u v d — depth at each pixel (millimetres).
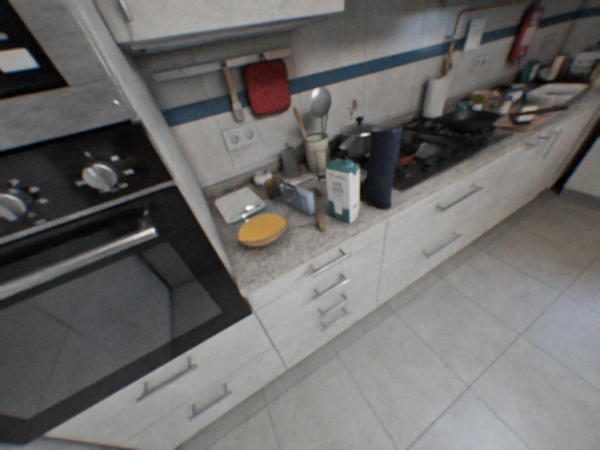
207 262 500
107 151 316
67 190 316
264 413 1061
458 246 1438
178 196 396
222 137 927
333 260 791
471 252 1600
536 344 1107
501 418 925
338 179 635
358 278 962
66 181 311
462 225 1271
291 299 786
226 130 921
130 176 345
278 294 732
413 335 1228
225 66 783
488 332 1182
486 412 945
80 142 298
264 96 890
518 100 1351
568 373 1002
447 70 1290
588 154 1630
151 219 393
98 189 333
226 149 960
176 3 455
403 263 1126
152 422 750
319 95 820
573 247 1502
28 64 252
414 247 1091
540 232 1644
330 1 589
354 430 966
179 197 397
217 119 884
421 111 1415
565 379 988
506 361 1072
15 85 257
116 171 323
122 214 366
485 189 1162
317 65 968
